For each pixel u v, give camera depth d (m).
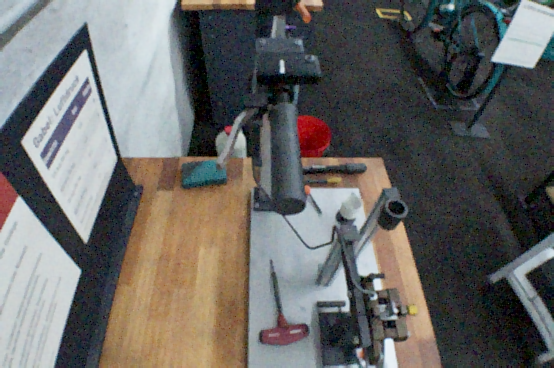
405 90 2.399
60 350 0.405
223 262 0.608
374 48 2.815
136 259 0.608
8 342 0.276
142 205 0.690
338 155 1.935
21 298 0.306
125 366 0.484
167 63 1.483
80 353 0.457
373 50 2.790
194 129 2.065
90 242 0.507
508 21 1.658
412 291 0.574
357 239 0.411
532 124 2.200
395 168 1.874
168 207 0.688
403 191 1.763
